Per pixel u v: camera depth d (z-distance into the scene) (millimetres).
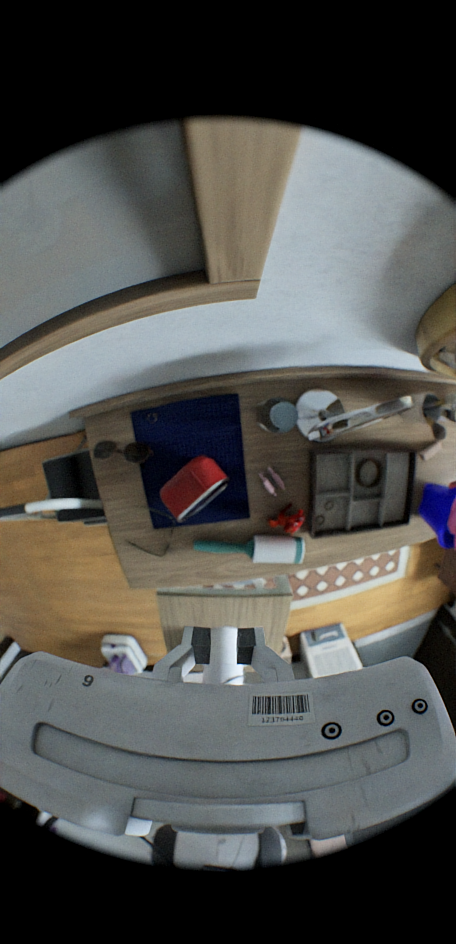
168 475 557
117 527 600
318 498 558
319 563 612
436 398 391
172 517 584
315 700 76
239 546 562
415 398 417
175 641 775
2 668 1634
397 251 59
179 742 61
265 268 94
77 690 76
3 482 1428
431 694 60
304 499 566
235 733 66
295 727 66
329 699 76
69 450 1357
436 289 81
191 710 76
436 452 518
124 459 553
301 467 547
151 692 83
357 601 1605
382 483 539
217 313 154
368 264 77
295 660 1707
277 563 614
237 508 574
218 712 75
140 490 572
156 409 518
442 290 79
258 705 78
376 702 68
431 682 66
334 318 169
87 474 907
